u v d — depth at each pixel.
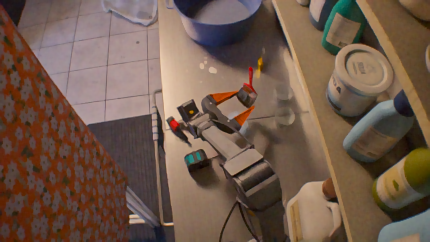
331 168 0.661
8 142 0.394
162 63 1.284
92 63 2.409
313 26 0.852
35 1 2.832
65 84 2.319
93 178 0.742
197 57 1.295
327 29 0.753
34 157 0.465
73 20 2.660
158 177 1.104
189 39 1.344
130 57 2.427
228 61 1.283
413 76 0.367
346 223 0.602
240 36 1.296
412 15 0.423
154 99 1.260
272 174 0.639
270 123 1.146
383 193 0.575
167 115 1.167
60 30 2.606
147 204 1.873
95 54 2.453
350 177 0.643
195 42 1.335
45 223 0.475
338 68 0.624
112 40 2.520
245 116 1.018
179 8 1.316
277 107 1.177
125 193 1.051
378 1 0.436
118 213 0.897
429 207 0.601
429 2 0.383
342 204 0.618
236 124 0.982
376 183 0.610
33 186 0.445
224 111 1.172
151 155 2.029
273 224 0.660
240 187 0.625
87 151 0.722
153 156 2.022
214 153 1.094
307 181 1.039
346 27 0.704
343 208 0.614
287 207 0.974
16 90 0.427
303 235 0.790
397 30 0.406
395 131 0.522
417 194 0.489
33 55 0.495
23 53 0.450
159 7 1.448
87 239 0.651
